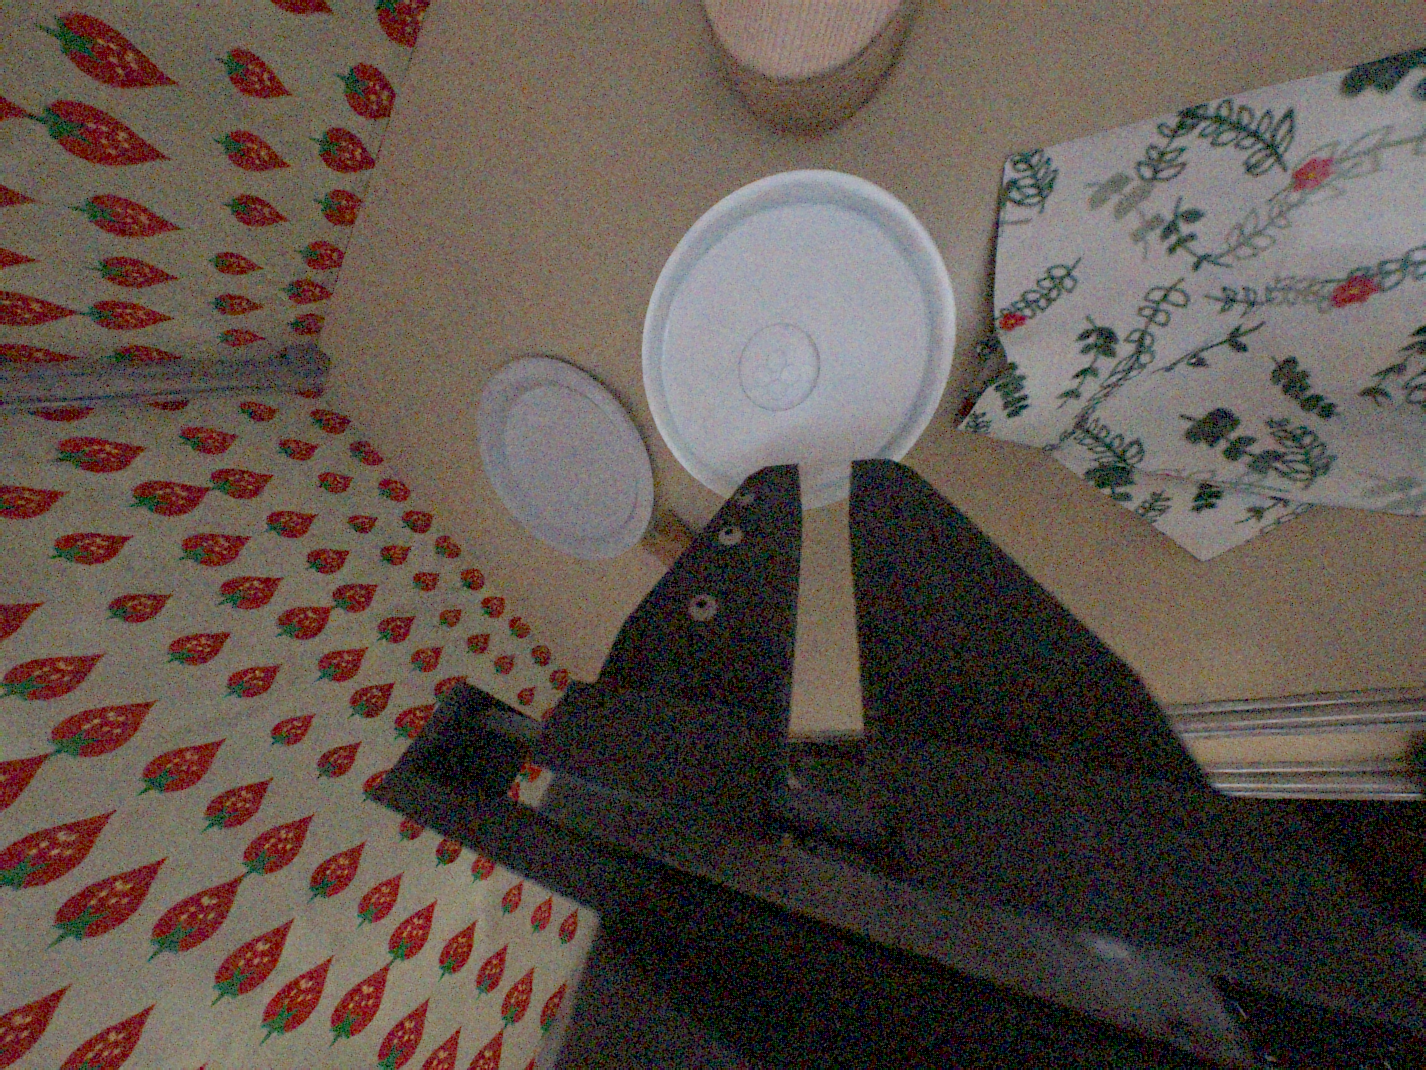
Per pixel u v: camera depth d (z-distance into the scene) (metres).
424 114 0.245
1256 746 0.271
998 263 0.182
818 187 0.123
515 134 0.233
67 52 0.160
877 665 0.050
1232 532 0.196
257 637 0.317
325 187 0.269
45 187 0.191
